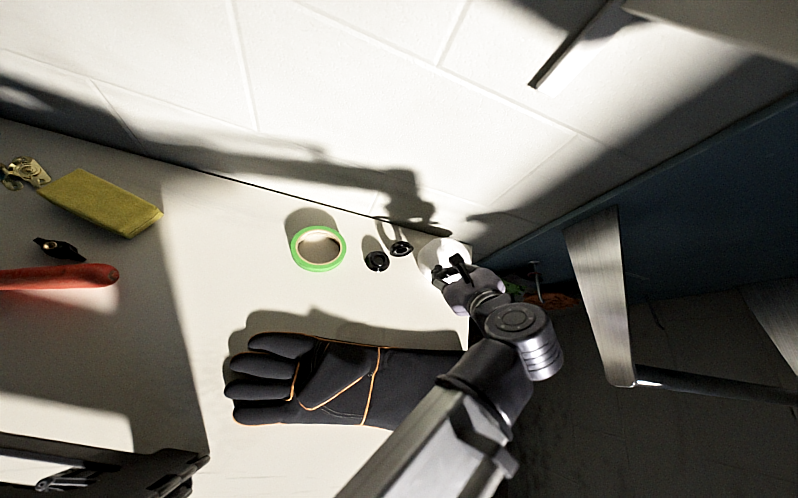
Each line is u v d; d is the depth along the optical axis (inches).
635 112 12.49
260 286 18.57
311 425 16.53
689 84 11.12
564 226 20.85
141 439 13.84
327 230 20.91
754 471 25.38
